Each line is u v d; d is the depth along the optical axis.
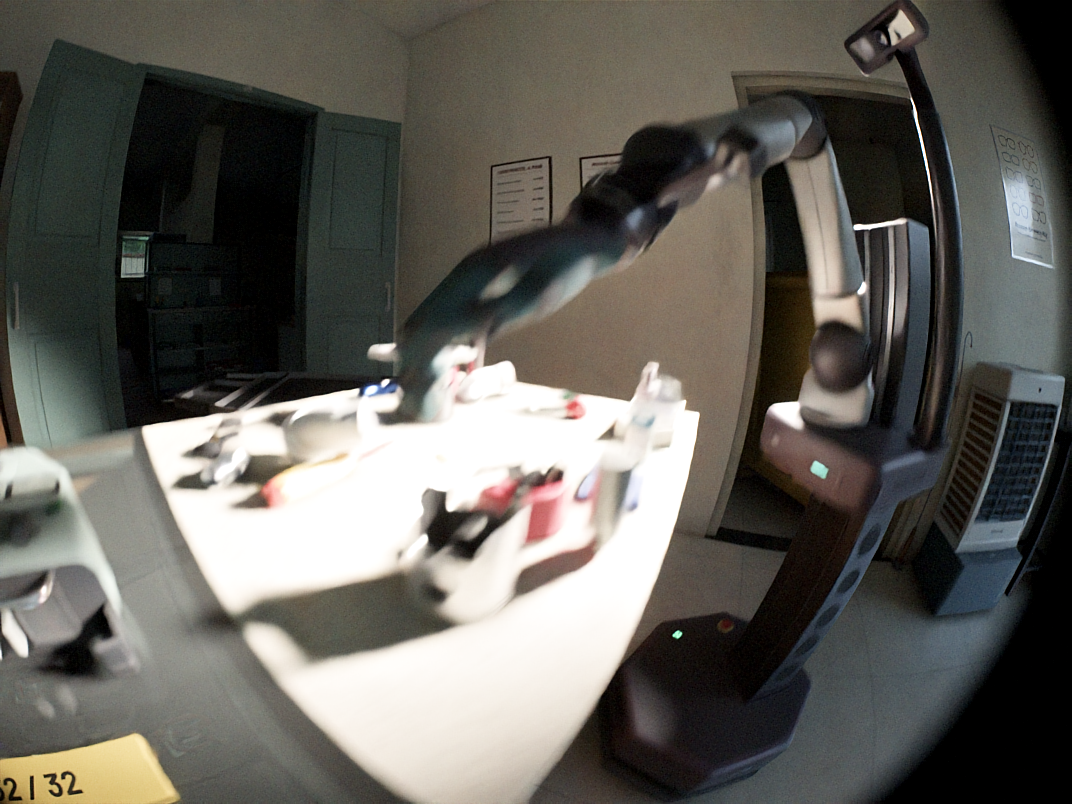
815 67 0.800
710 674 0.448
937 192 0.164
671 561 1.191
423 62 2.267
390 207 2.120
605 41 1.459
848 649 0.364
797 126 0.255
